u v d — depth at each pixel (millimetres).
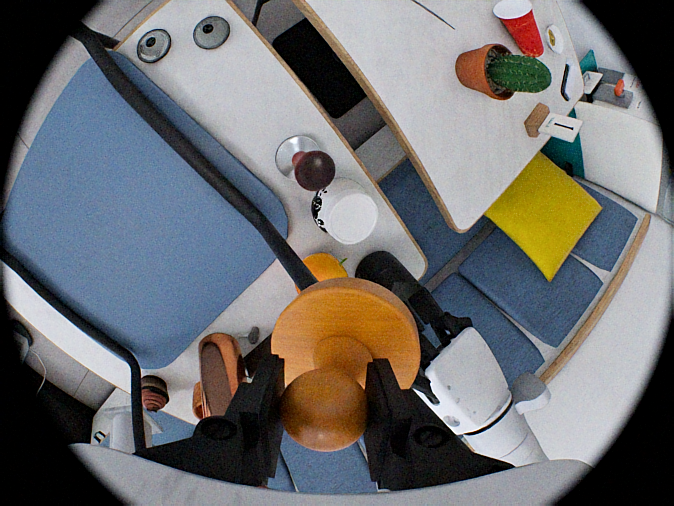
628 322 550
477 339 323
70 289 312
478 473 51
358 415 80
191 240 366
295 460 844
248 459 60
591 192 802
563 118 450
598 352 578
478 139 477
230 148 348
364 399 86
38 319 306
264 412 69
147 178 310
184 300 396
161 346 411
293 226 425
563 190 759
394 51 362
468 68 369
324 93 1041
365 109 1140
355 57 350
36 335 913
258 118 345
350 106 1098
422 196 836
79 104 231
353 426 78
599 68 688
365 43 344
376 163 949
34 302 294
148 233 338
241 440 58
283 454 883
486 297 890
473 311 863
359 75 366
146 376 432
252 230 392
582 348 624
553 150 987
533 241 761
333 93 1052
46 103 616
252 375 453
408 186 805
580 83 526
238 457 52
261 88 329
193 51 276
